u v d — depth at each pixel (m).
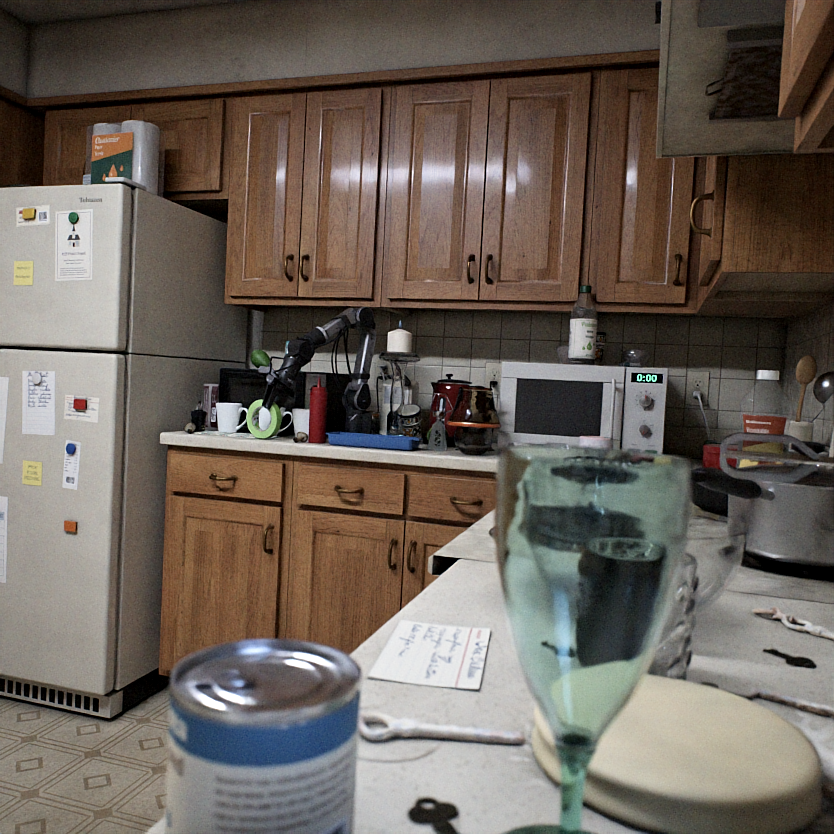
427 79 2.483
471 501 2.135
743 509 0.924
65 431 2.317
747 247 1.477
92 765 2.090
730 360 2.501
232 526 2.373
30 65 2.924
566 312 2.620
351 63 2.529
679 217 2.240
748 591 0.795
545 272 2.365
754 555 0.921
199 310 2.662
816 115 0.661
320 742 0.275
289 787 0.269
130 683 2.435
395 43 2.482
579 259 2.329
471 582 0.773
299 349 2.363
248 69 2.644
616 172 2.291
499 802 0.365
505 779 0.387
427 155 2.468
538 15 2.342
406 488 2.213
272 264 2.644
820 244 1.439
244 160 2.667
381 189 2.538
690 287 2.255
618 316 2.605
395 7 2.479
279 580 2.338
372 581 2.233
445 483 2.156
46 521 2.345
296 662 0.321
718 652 0.598
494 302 2.432
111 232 2.251
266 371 2.393
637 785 0.348
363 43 2.515
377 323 2.869
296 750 0.269
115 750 2.179
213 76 2.686
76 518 2.311
